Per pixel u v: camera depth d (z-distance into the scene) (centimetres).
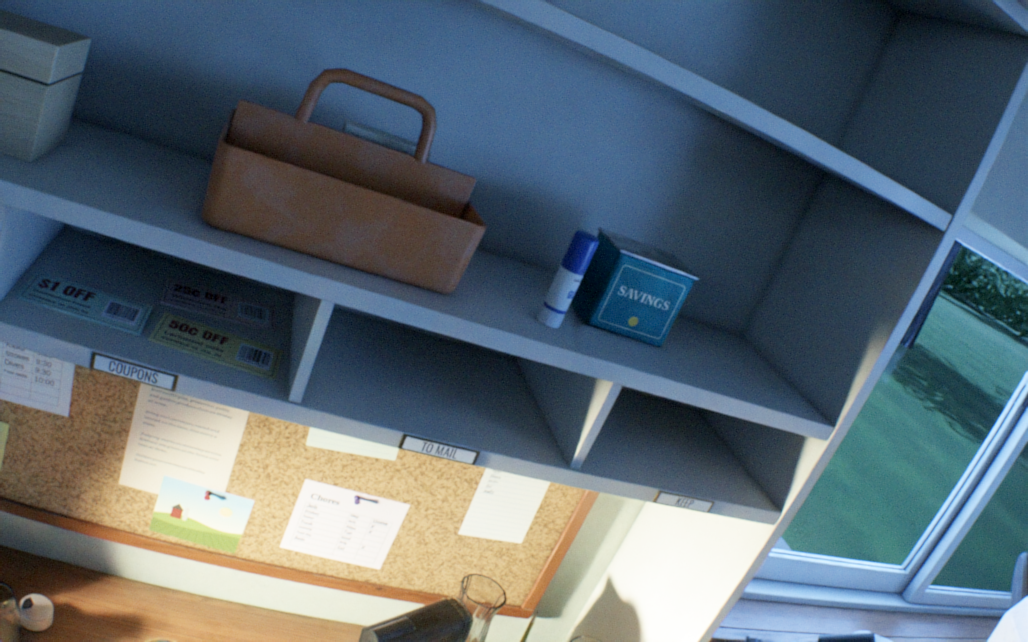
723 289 103.3
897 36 91.9
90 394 87.3
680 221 97.4
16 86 56.3
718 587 96.2
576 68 86.1
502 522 110.3
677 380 78.0
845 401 85.9
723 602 94.5
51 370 84.7
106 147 70.5
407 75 82.0
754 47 89.9
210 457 94.8
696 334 97.8
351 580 108.3
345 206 65.5
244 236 65.0
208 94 77.4
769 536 91.0
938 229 79.4
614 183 93.1
